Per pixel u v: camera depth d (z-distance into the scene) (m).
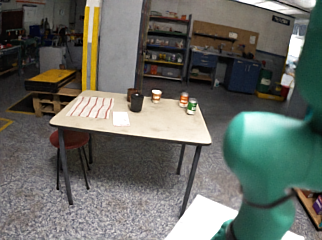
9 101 3.188
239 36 5.236
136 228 1.462
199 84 5.589
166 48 5.463
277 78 5.683
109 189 1.799
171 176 2.078
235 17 5.065
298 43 10.387
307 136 0.269
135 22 2.264
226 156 0.315
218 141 2.851
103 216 1.517
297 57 10.511
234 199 1.850
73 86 2.809
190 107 1.571
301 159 0.262
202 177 2.114
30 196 1.536
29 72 4.983
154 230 1.466
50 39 9.011
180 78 5.401
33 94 2.664
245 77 5.127
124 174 2.016
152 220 1.552
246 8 4.949
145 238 1.390
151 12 4.908
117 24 2.274
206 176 2.135
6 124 2.500
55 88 2.478
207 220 0.581
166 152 2.464
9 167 1.786
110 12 2.217
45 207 1.475
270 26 5.100
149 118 1.458
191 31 5.265
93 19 2.140
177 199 1.795
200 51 4.898
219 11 5.023
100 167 2.058
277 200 0.293
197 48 5.071
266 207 0.301
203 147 2.663
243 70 5.057
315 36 0.204
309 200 1.758
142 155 2.349
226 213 0.611
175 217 1.605
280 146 0.268
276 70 5.589
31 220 1.328
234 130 0.305
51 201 1.545
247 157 0.284
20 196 1.507
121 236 1.377
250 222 0.339
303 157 0.261
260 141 0.277
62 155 1.359
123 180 1.935
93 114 1.405
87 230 1.371
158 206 1.696
